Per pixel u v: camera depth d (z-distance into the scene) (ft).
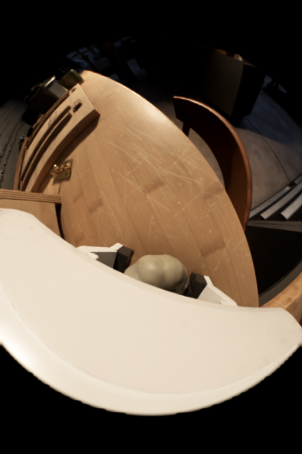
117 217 0.358
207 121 0.682
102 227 0.376
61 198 0.444
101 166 0.372
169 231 0.316
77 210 0.410
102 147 0.371
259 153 2.409
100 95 0.390
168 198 0.313
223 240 0.277
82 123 0.366
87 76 0.509
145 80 3.327
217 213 0.279
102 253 0.219
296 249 0.398
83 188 0.398
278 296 0.264
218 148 0.820
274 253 0.604
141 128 0.326
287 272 0.349
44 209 0.346
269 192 2.444
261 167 2.458
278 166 2.178
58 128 0.389
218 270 0.281
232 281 0.268
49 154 0.415
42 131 0.524
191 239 0.301
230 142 0.588
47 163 0.438
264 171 2.435
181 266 0.224
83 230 0.403
